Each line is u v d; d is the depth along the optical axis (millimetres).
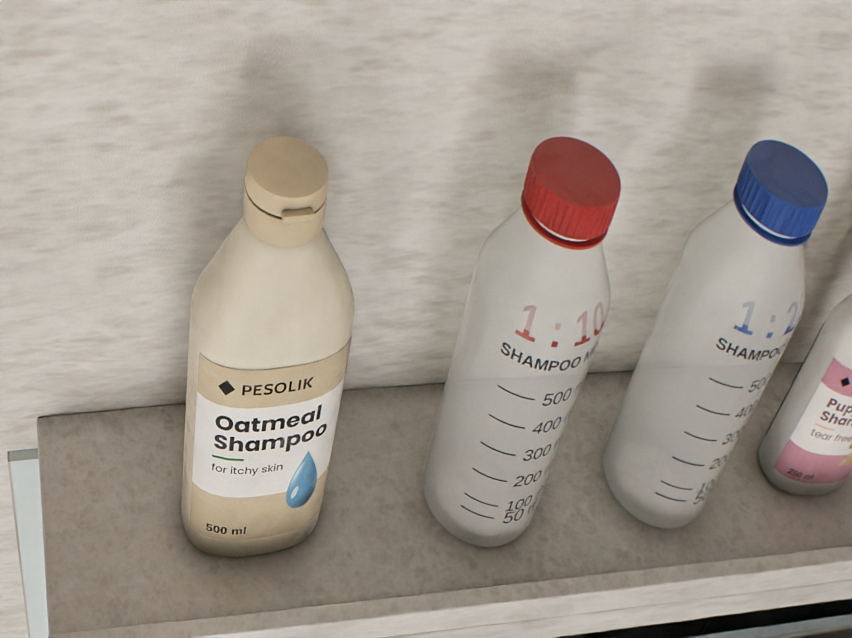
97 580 625
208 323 516
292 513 611
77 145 545
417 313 655
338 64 528
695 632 961
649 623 639
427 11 511
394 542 641
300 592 624
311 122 551
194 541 630
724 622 956
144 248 598
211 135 550
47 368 652
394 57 528
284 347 518
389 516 649
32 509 730
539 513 653
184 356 659
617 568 636
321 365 533
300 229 477
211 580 626
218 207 583
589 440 681
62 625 611
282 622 593
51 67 512
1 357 641
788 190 494
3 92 518
